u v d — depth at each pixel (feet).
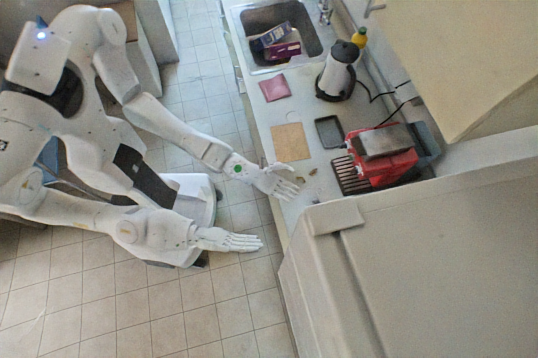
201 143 3.051
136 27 6.512
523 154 2.639
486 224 1.896
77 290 6.253
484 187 1.996
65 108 2.334
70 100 2.365
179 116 7.981
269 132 4.298
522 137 2.613
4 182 1.975
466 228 1.888
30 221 6.353
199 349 5.771
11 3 6.592
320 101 4.501
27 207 2.456
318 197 3.875
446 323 1.679
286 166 3.328
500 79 1.514
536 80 1.429
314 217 1.892
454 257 1.818
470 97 1.694
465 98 1.728
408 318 1.689
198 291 6.187
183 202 5.948
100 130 2.829
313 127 4.316
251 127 6.591
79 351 5.823
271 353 5.720
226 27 7.010
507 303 1.722
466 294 1.737
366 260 1.819
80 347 5.848
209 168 3.028
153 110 3.152
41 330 5.995
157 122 3.119
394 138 3.122
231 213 6.846
